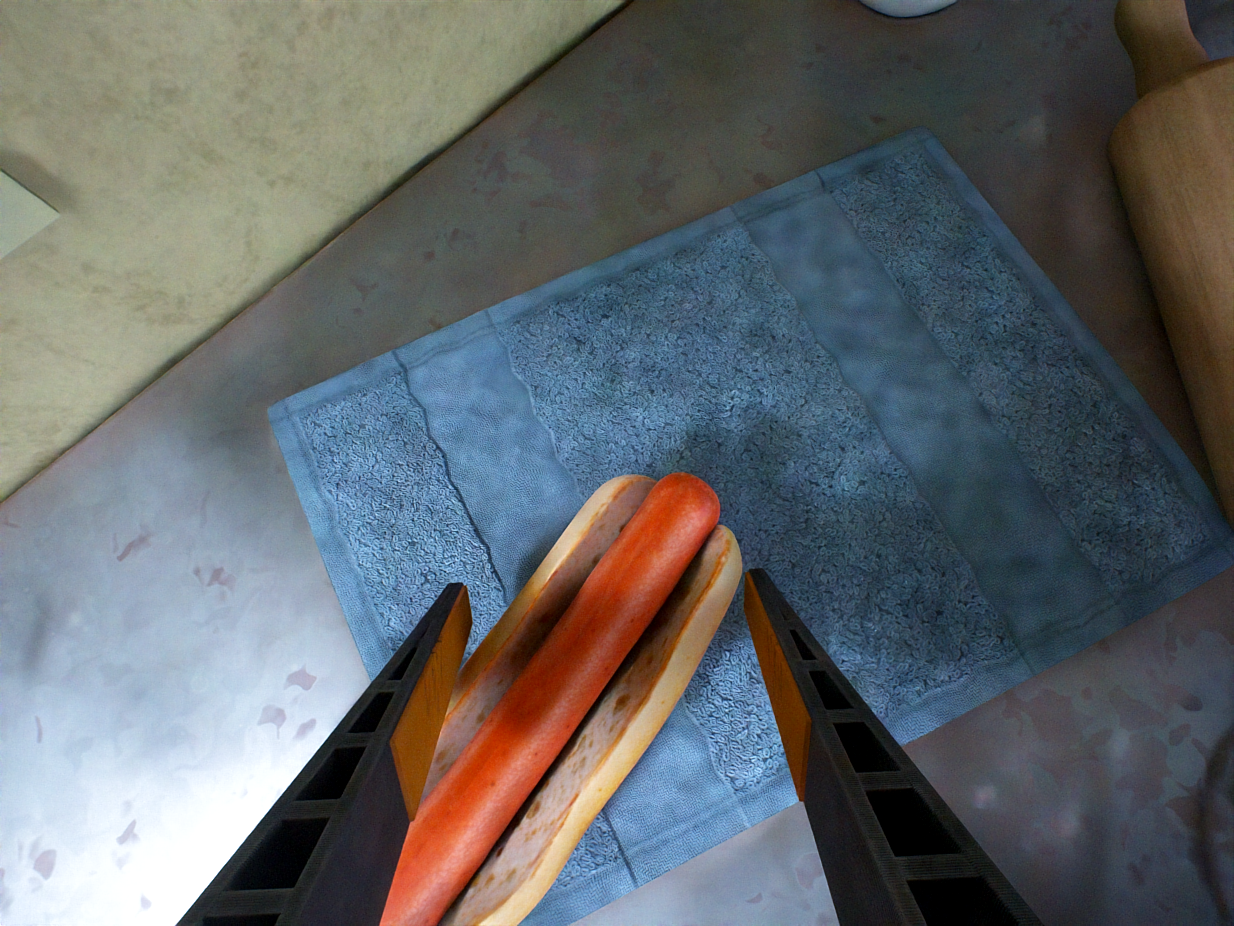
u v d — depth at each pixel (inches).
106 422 8.36
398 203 9.09
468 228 8.92
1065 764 6.78
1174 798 6.66
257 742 7.19
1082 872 6.51
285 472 8.05
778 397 7.87
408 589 7.42
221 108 6.98
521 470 7.76
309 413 8.08
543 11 9.14
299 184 8.28
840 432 7.72
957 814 6.70
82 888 6.86
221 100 6.92
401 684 4.94
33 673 7.50
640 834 6.63
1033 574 7.17
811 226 8.51
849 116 9.17
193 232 7.71
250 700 7.32
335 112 7.95
